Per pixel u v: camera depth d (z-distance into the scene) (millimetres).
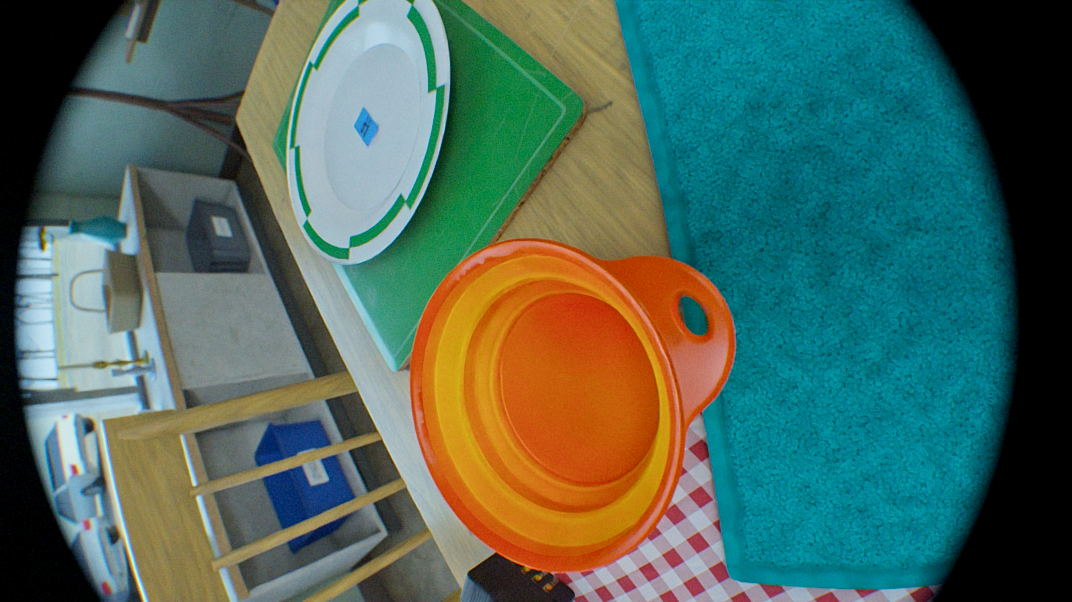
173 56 1719
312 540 1464
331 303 366
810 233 155
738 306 172
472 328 227
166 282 1542
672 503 196
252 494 1558
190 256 2043
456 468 223
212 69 1874
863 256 145
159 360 1376
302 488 1413
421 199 282
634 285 151
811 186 154
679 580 194
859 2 137
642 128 198
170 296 1516
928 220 131
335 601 1491
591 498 204
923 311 134
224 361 1494
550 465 231
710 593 185
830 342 153
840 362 151
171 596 377
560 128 217
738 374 173
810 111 152
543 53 228
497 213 244
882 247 141
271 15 1427
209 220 1942
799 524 160
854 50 140
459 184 261
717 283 177
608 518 178
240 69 1955
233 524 1445
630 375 202
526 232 240
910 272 136
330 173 340
